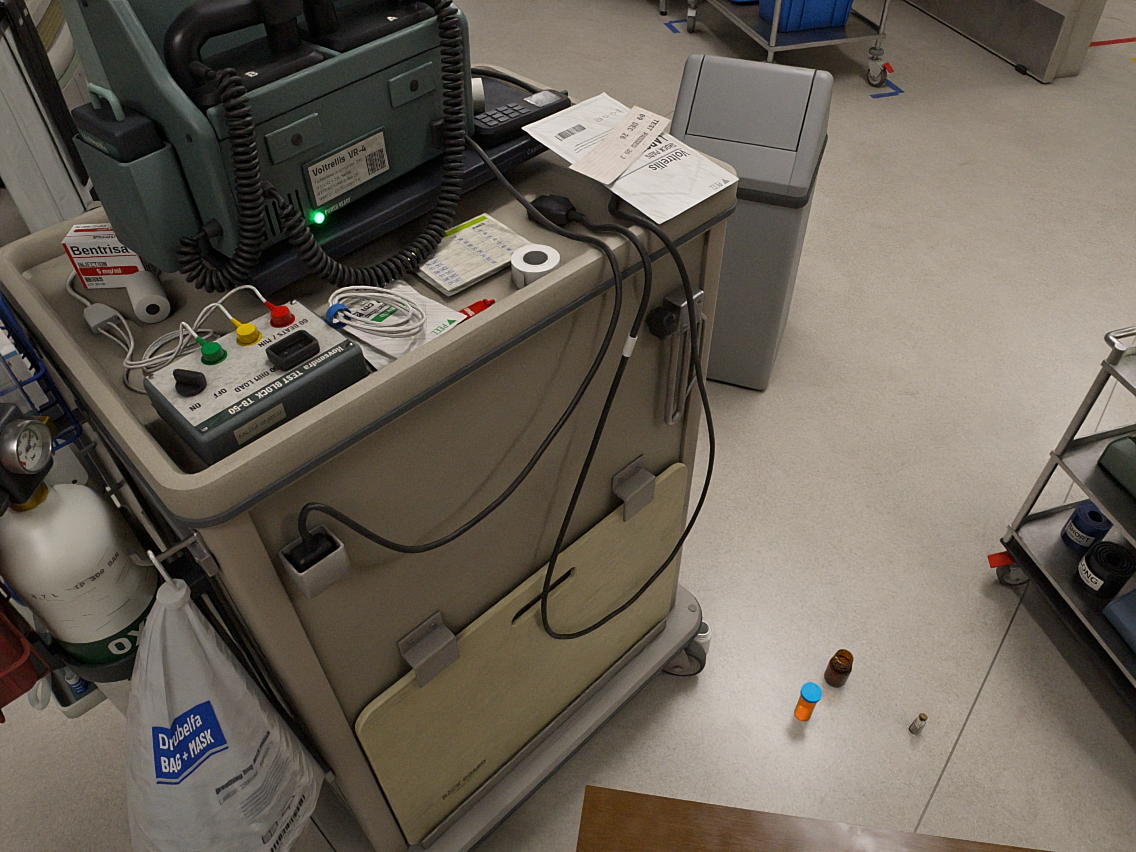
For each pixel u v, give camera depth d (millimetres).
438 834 1311
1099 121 3550
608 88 3817
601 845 1091
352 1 867
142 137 700
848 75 3899
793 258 2037
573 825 1528
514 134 976
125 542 764
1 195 3225
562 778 1590
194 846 817
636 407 1109
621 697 1500
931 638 1790
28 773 1601
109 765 1613
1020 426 2241
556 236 939
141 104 721
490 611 1087
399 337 753
